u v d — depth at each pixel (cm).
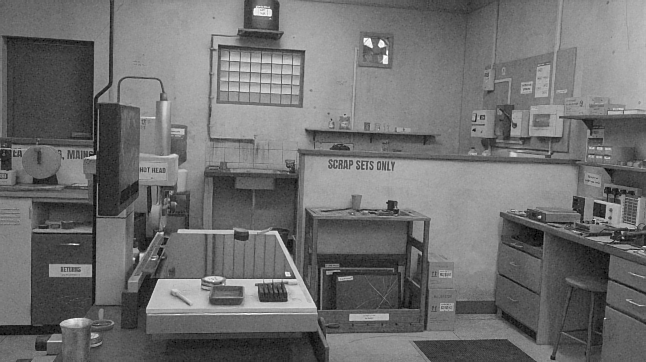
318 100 643.8
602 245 318.1
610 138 412.1
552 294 382.4
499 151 575.8
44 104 615.9
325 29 638.1
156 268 181.1
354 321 390.0
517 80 540.5
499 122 552.4
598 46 428.3
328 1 634.7
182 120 622.4
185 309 144.3
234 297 148.1
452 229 435.4
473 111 601.2
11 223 350.2
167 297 152.5
